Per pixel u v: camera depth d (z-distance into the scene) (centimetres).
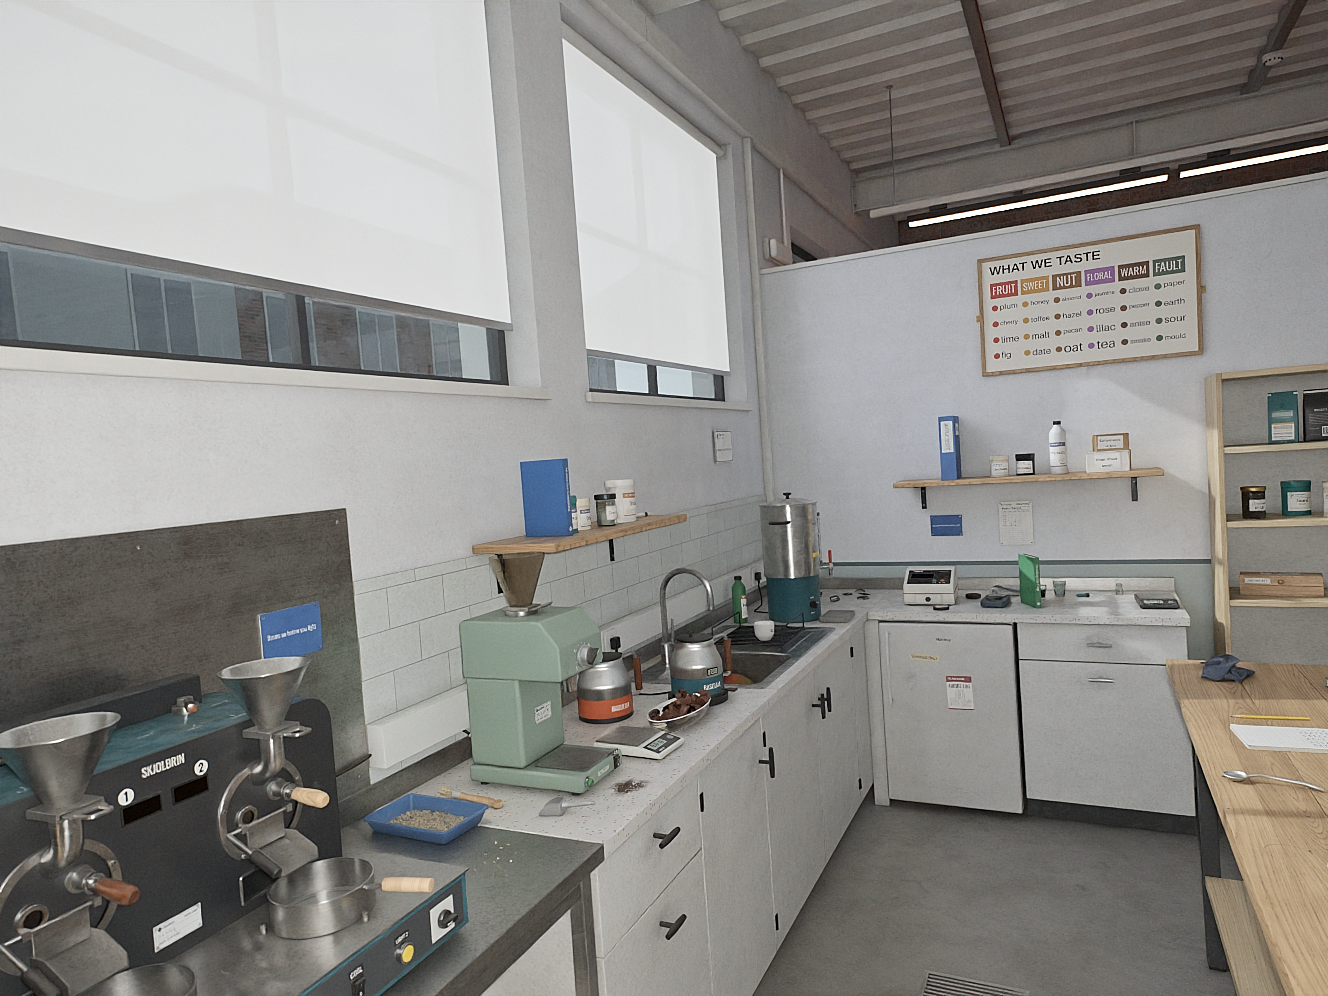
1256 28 487.4
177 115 174.2
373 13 224.5
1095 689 358.2
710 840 228.9
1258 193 371.5
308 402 190.2
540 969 184.2
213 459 169.0
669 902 205.6
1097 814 368.1
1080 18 464.2
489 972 146.2
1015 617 366.9
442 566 225.9
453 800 194.2
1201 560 390.3
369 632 202.1
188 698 144.2
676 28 380.2
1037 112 586.7
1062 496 412.0
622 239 343.1
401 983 132.7
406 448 217.0
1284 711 220.9
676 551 356.5
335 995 120.1
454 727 220.5
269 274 191.8
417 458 220.5
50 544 141.7
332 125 210.2
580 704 256.9
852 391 450.2
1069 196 494.4
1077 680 360.8
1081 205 783.7
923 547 441.1
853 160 662.3
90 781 115.9
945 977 272.0
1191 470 389.2
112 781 118.4
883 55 482.5
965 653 376.9
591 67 326.2
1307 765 186.7
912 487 441.1
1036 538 418.3
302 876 139.7
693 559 371.8
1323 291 364.8
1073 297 402.6
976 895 317.7
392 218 227.1
